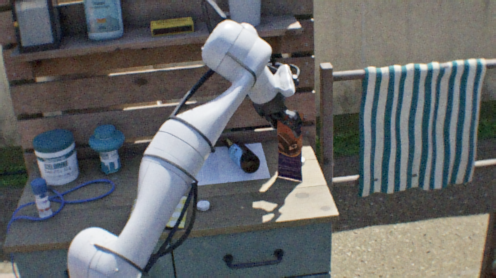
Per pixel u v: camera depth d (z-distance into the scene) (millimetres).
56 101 1821
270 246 1604
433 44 3671
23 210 1658
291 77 1527
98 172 1824
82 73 1901
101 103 1839
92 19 1638
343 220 3082
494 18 3633
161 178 994
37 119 1841
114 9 1632
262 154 1862
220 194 1681
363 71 1935
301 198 1640
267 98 1515
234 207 1621
